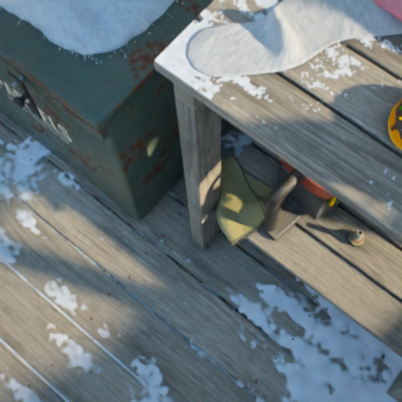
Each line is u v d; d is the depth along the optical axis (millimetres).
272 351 1425
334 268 1275
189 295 1476
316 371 1406
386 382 1396
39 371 1414
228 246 1520
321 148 754
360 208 729
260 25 818
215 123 985
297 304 1464
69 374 1410
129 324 1452
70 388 1399
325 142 757
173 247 1521
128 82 1019
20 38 1054
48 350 1431
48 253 1519
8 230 1542
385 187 734
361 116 770
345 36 812
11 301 1475
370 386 1393
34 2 1050
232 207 1312
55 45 1047
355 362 1413
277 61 797
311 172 744
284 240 1298
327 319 1451
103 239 1531
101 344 1436
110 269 1502
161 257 1512
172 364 1417
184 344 1433
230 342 1434
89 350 1430
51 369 1415
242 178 1350
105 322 1454
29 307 1469
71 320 1459
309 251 1289
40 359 1424
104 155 1201
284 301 1467
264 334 1441
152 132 1214
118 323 1453
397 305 1245
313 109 775
